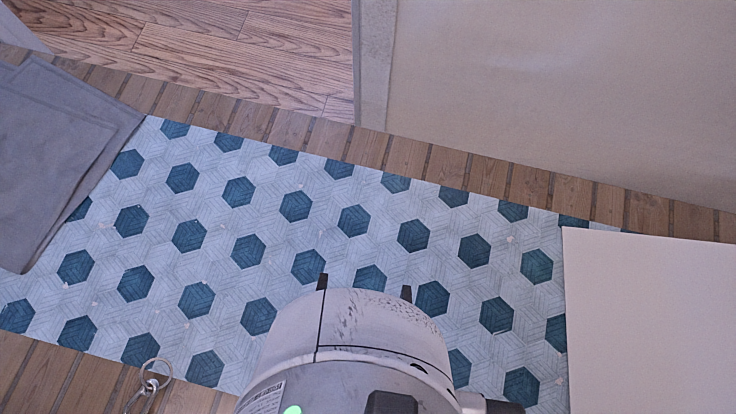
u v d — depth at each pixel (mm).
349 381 114
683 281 463
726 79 572
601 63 596
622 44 559
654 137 715
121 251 469
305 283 459
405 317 164
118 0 1490
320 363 121
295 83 1386
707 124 657
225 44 1434
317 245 473
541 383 429
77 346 435
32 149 504
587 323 447
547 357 437
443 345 169
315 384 114
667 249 474
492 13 563
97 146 505
